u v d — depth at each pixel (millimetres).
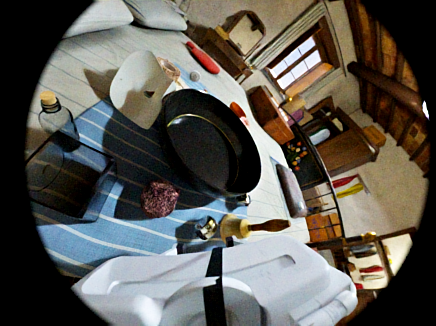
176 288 59
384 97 1600
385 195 1712
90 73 190
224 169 364
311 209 2715
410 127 1269
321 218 2272
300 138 1147
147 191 166
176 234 195
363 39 1267
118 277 58
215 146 387
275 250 93
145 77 230
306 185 929
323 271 56
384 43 971
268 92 2037
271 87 2502
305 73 2535
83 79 175
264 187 534
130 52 311
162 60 247
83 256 92
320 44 1836
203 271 75
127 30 345
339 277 56
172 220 203
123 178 175
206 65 704
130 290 51
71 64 160
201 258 92
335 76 2041
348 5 1037
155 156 237
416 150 1250
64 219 94
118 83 198
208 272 62
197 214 244
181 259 90
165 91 222
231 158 420
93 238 110
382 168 1911
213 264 73
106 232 125
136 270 70
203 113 406
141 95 232
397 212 1435
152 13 379
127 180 178
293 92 2504
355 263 2885
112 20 222
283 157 1098
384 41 951
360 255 2813
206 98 365
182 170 190
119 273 62
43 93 64
